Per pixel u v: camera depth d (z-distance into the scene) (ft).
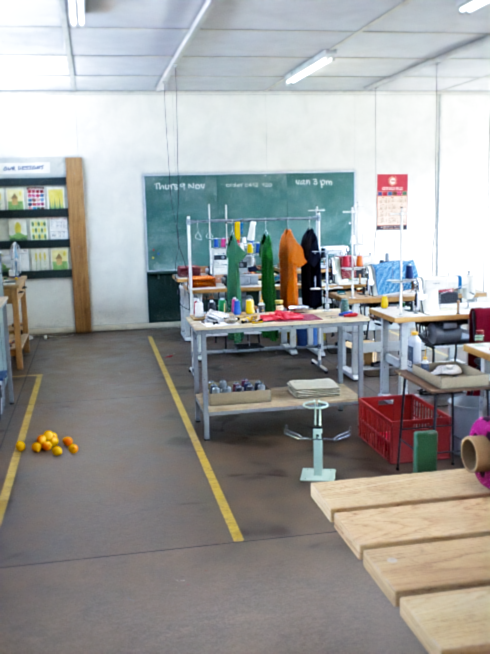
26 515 13.623
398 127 33.802
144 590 10.902
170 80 29.034
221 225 32.964
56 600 10.689
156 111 31.767
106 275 32.456
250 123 32.567
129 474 15.532
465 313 19.163
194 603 10.517
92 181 31.736
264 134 32.752
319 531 12.673
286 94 32.655
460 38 22.483
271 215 33.302
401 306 18.983
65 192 31.549
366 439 17.051
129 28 19.978
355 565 11.480
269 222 33.335
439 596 2.266
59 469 15.926
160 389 22.424
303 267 24.413
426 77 29.709
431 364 14.770
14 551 12.226
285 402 17.919
